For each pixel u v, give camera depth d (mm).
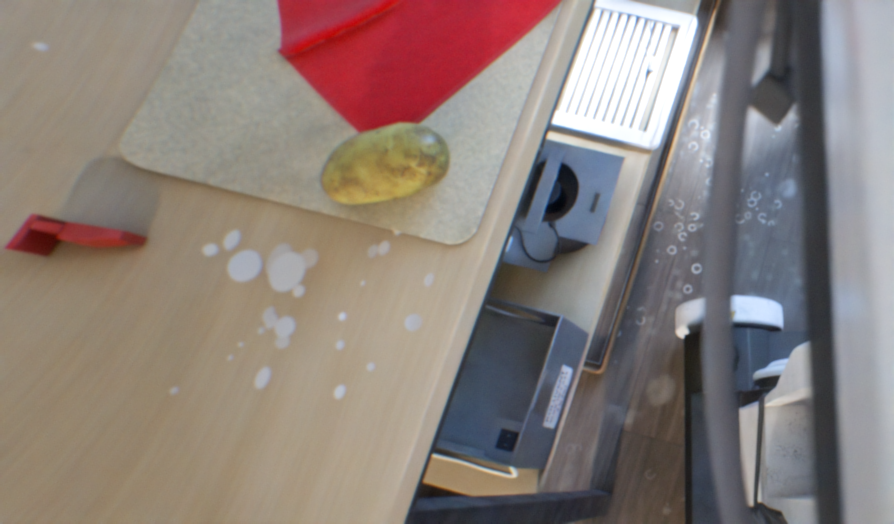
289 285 597
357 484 560
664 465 1365
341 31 643
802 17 95
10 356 583
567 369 1054
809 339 104
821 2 95
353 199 585
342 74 638
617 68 1219
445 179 616
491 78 639
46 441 568
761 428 664
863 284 79
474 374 1100
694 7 1255
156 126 625
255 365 581
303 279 599
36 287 596
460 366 674
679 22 1237
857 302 89
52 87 635
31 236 591
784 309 1438
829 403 105
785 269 1457
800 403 663
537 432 998
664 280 1450
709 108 1540
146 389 577
